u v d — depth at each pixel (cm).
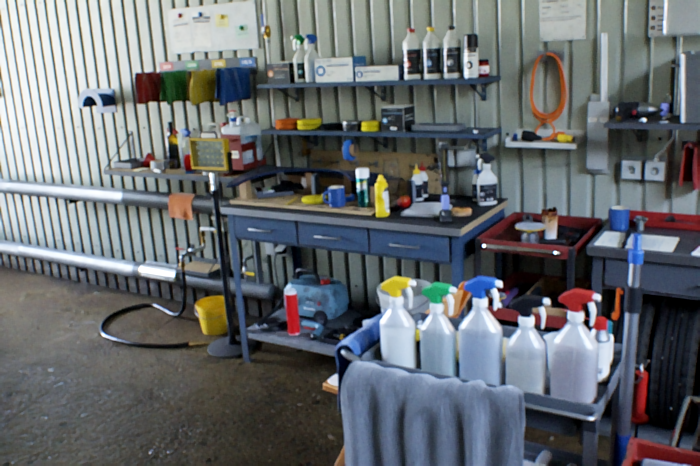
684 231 292.5
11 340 445.7
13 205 578.0
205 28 423.5
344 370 197.4
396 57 364.1
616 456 160.3
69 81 502.0
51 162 538.4
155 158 477.1
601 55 308.2
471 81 321.1
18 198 571.7
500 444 163.6
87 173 517.0
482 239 304.1
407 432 174.2
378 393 176.7
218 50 422.7
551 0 316.3
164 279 472.9
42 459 310.0
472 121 351.8
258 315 462.3
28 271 590.9
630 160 313.0
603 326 168.5
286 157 417.5
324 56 386.4
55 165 534.7
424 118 364.7
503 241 299.3
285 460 300.3
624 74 308.8
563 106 322.1
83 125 507.3
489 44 337.0
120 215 509.3
